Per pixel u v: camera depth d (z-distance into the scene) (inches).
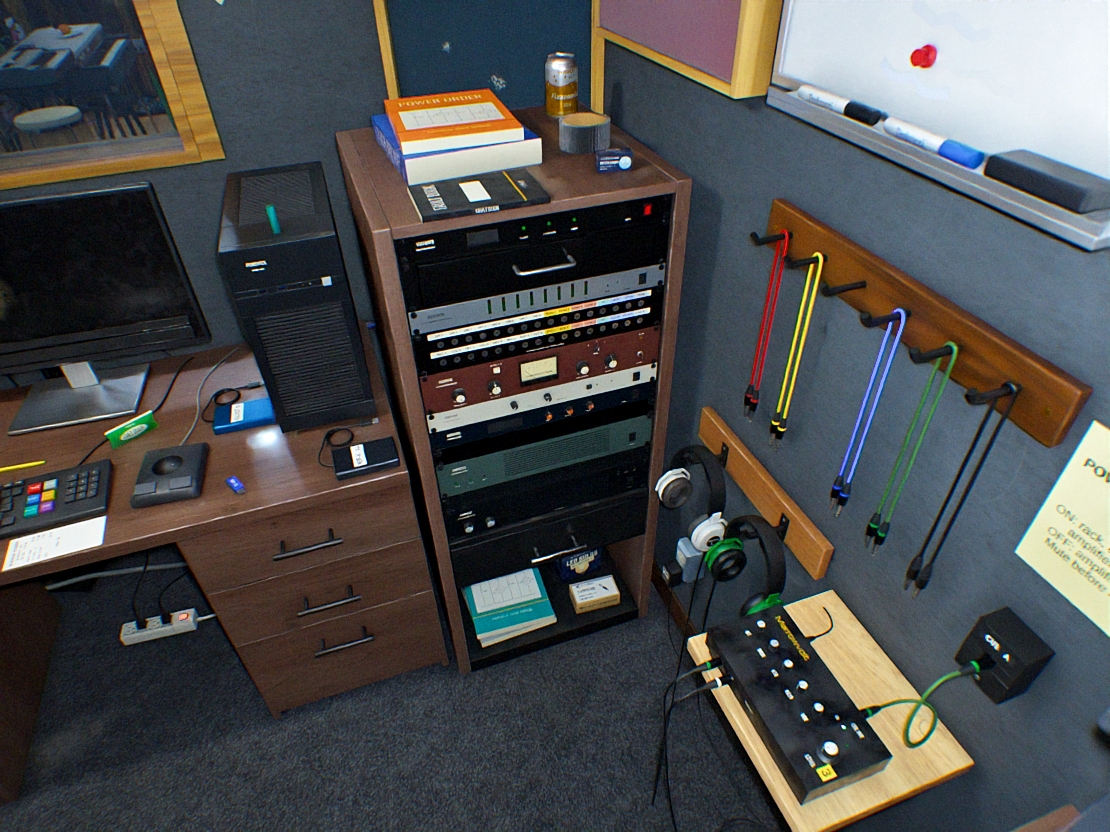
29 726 69.28
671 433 67.10
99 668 75.20
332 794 64.36
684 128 51.68
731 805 62.61
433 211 42.66
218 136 70.34
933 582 38.02
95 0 241.47
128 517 51.06
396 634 67.19
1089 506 28.30
